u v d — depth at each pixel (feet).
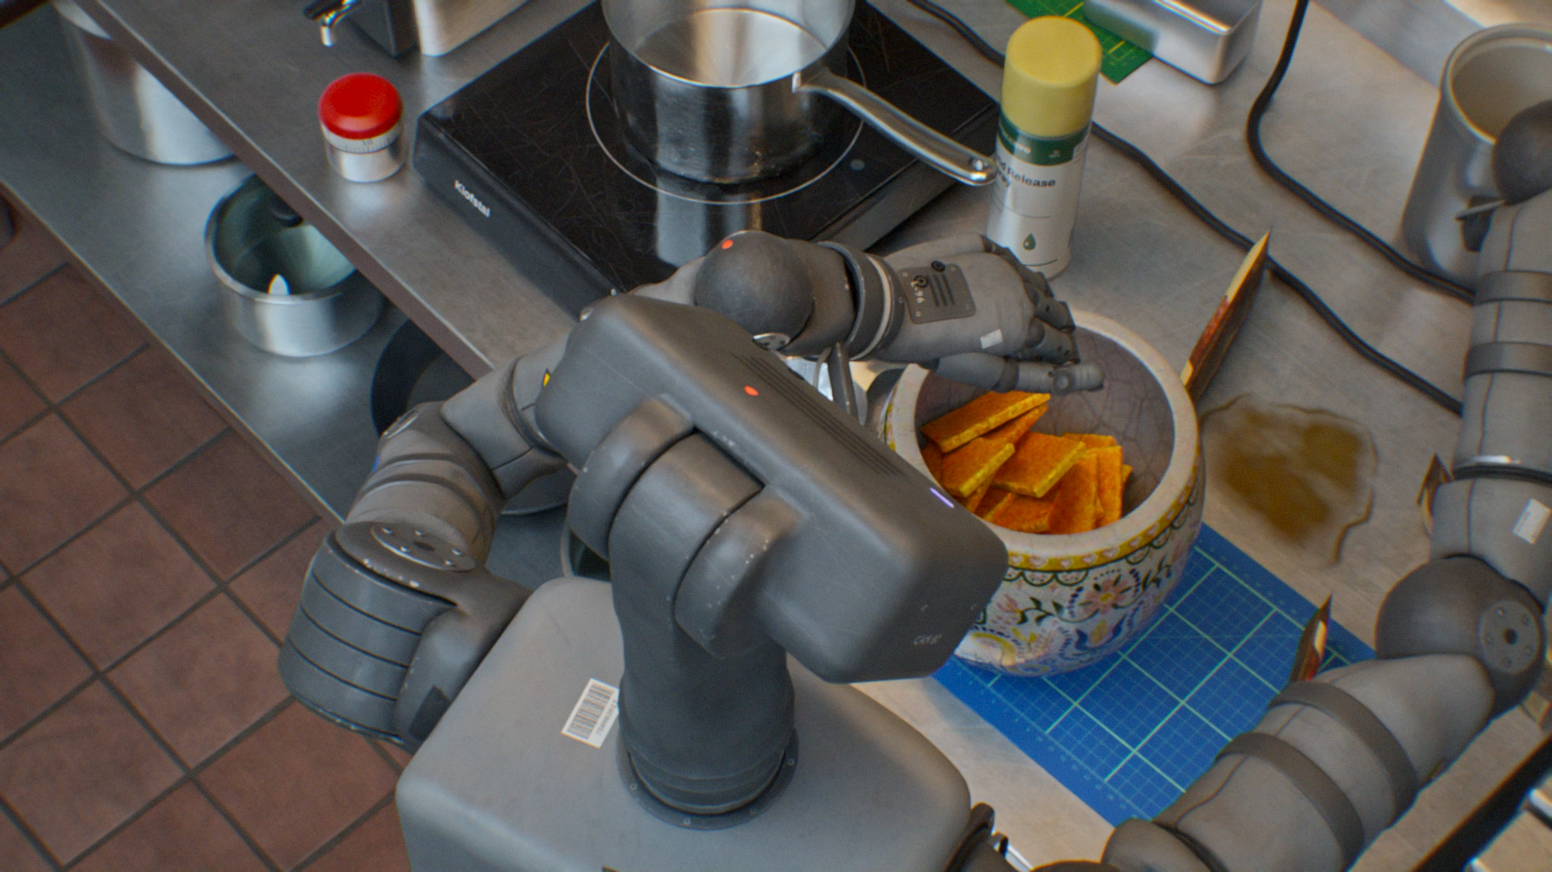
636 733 3.703
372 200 6.537
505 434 4.910
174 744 8.918
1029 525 5.433
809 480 3.272
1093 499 5.516
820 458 3.291
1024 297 4.882
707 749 3.639
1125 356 5.526
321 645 4.121
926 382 5.574
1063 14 6.909
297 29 6.861
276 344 8.726
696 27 6.567
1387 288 6.411
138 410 9.698
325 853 8.695
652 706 3.586
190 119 9.048
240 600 9.248
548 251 6.256
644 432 3.331
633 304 3.426
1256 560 5.964
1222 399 6.218
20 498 9.475
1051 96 5.860
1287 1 6.954
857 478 3.283
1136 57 6.824
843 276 4.671
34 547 9.358
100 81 8.981
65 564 9.319
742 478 3.307
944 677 5.771
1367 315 6.364
